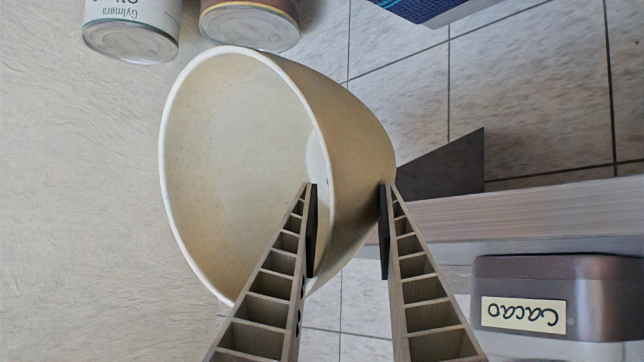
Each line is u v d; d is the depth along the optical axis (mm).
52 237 918
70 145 952
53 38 953
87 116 976
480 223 320
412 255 156
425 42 751
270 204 255
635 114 523
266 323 146
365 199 182
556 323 365
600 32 561
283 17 790
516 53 636
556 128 585
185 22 1122
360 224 184
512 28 645
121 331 974
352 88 860
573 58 581
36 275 896
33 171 910
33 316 886
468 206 328
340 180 167
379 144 198
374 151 191
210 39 871
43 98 932
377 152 193
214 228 240
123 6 835
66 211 937
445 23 674
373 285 764
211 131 237
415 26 770
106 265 969
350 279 803
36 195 909
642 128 516
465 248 375
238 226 245
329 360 815
